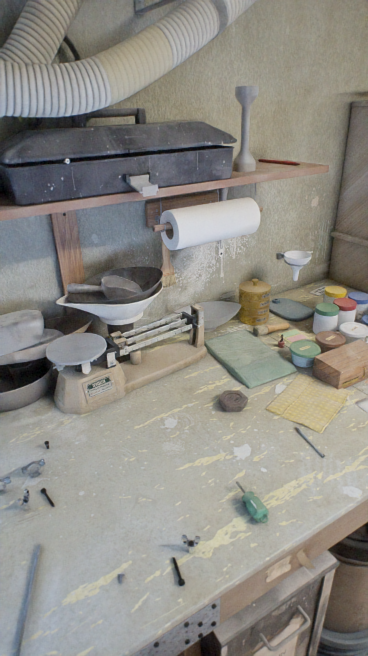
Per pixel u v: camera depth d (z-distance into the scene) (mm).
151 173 928
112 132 884
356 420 1011
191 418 1036
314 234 1657
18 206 842
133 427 1014
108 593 673
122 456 932
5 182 874
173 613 644
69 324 1230
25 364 1193
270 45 1251
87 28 996
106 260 1250
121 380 1119
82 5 973
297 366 1221
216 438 973
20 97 706
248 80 1258
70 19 830
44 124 1028
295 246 1630
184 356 1246
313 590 880
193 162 979
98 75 746
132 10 1029
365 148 1494
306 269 1713
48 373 1102
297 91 1361
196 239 1086
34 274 1158
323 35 1329
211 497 829
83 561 722
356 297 1413
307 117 1421
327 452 924
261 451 932
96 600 664
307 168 1163
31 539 761
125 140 890
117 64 756
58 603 662
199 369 1223
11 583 692
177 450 943
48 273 1176
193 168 986
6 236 1083
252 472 881
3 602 666
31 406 1097
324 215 1645
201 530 766
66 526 782
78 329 1155
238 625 763
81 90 740
